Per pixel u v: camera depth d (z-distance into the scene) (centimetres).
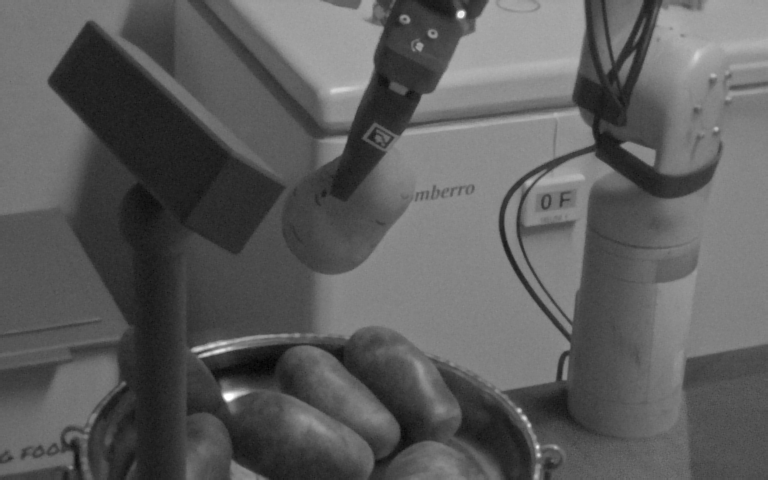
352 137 118.3
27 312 246.9
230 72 241.6
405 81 115.3
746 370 172.6
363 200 123.0
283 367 137.5
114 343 243.9
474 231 229.0
